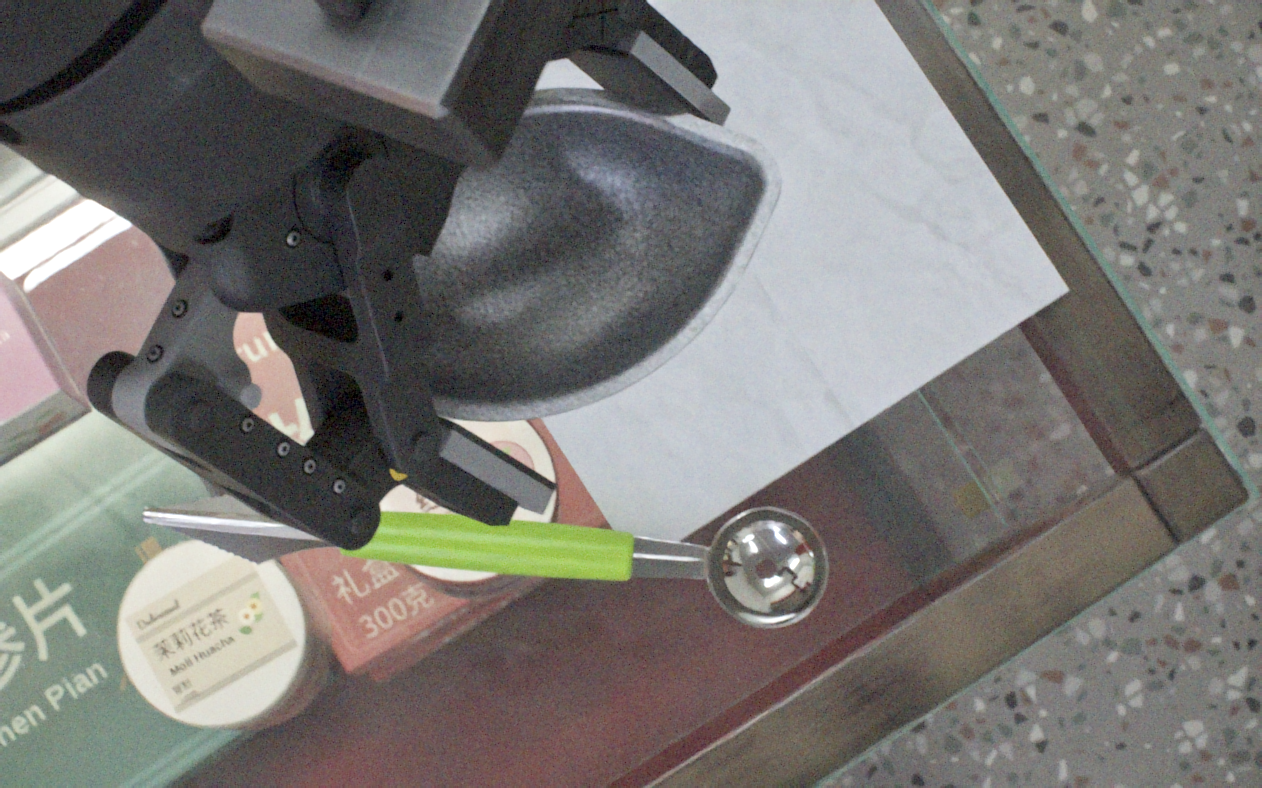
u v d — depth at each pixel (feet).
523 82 1.236
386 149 1.599
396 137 1.260
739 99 2.927
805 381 2.887
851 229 2.908
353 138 1.578
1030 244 2.907
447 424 1.703
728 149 1.783
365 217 1.562
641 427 2.879
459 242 1.872
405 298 1.613
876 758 6.024
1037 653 6.057
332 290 1.603
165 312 1.565
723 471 2.873
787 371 2.888
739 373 2.887
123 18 1.366
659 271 1.853
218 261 1.534
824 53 2.934
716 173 1.807
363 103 1.220
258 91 1.415
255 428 1.572
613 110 1.805
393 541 2.808
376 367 1.623
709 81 1.820
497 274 1.879
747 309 2.896
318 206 1.569
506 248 1.879
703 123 1.790
